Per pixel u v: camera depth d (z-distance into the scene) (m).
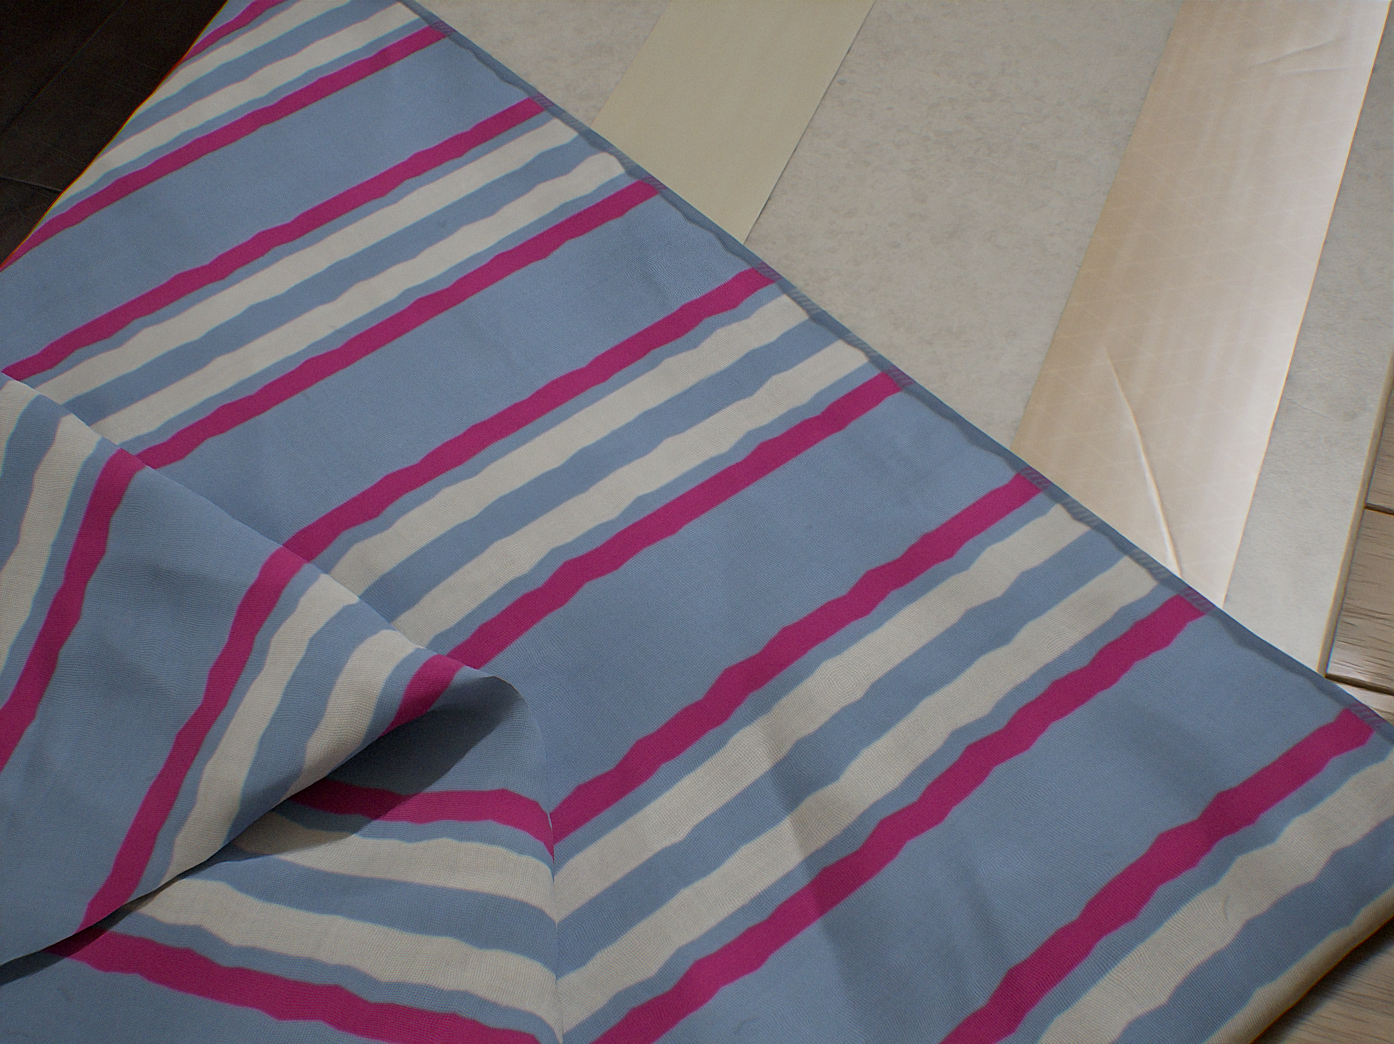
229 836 0.374
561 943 0.370
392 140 0.507
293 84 0.522
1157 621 0.403
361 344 0.461
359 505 0.429
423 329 0.463
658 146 0.503
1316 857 0.363
